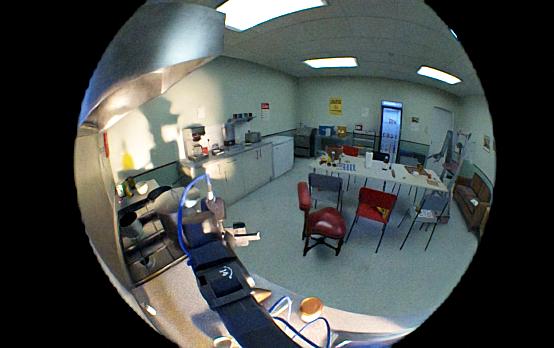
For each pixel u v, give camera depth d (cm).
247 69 298.4
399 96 341.5
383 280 105.3
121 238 47.2
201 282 13.6
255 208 252.8
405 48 140.5
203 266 17.0
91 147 36.3
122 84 22.8
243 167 264.8
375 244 158.7
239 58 268.9
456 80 130.1
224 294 12.7
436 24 37.2
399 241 151.7
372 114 405.1
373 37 145.2
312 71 401.0
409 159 240.5
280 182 347.4
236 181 254.7
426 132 319.6
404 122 355.2
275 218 228.0
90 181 28.5
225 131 249.1
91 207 21.6
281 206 258.9
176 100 187.2
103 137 77.4
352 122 446.4
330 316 32.7
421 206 119.7
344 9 97.7
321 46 216.0
